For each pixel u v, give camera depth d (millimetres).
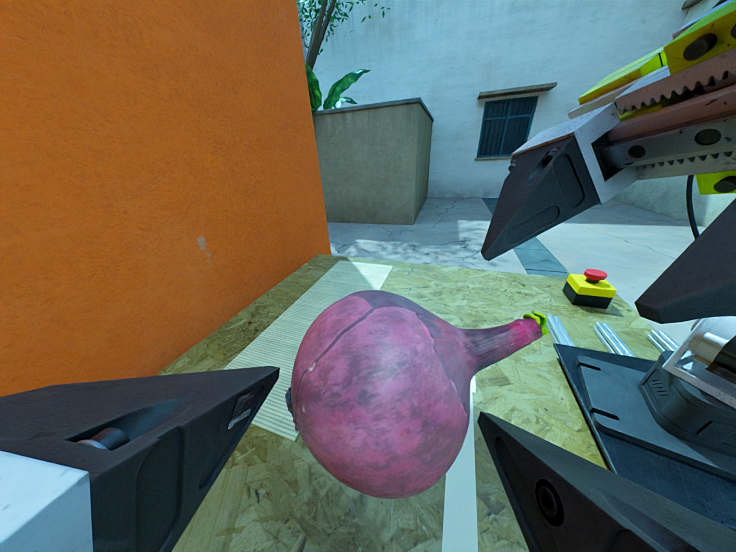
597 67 4640
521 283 660
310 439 69
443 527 243
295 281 748
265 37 668
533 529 58
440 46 5214
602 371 355
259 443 325
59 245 348
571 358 392
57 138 336
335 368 68
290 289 704
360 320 75
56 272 348
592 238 3270
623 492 52
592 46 4535
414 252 3184
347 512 257
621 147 100
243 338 521
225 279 627
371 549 232
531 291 622
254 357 465
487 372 407
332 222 4878
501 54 4974
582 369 360
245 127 636
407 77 5658
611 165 108
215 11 528
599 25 4390
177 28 462
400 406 61
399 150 3833
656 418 288
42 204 330
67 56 337
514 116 5425
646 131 94
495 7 4689
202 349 497
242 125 627
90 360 393
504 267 2644
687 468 254
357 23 5476
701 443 262
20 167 310
